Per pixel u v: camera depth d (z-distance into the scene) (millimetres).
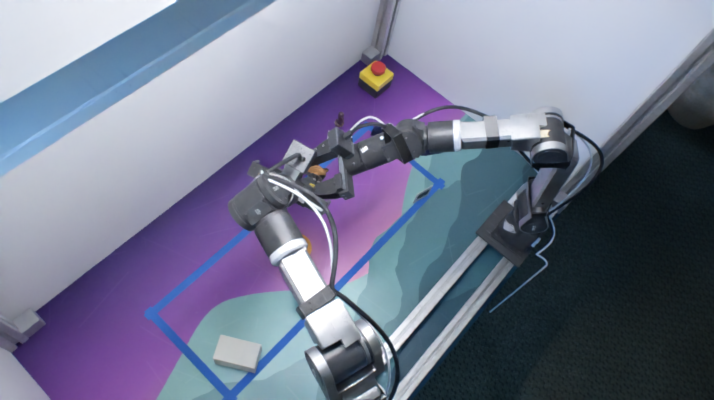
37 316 1106
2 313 1057
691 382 2167
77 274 1173
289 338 1184
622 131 1177
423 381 1179
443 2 1340
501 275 1287
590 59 1165
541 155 959
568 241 2396
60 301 1159
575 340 2186
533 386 2077
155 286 1200
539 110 983
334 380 723
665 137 2754
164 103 1014
